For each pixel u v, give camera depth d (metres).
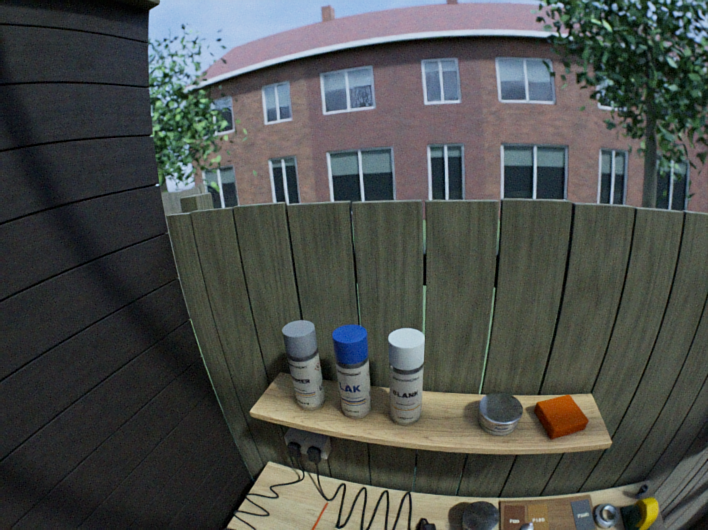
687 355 0.458
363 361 0.581
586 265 0.500
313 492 0.847
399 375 0.547
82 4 0.385
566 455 0.642
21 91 0.326
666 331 0.469
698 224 0.384
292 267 0.693
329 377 0.767
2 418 0.292
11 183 0.350
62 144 0.452
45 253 0.439
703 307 0.420
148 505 0.596
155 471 0.653
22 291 0.388
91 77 0.482
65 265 0.485
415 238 0.589
